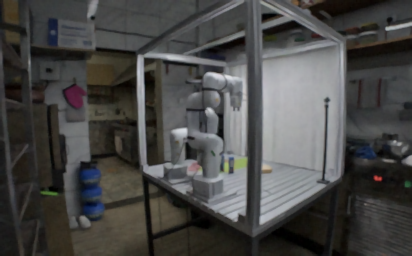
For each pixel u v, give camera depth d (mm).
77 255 1613
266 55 1605
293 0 1783
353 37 1439
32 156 654
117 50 2520
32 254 477
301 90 1449
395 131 1512
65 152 2148
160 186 1312
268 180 1243
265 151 1732
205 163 1021
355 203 1325
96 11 2261
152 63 3369
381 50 1430
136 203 2697
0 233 287
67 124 2183
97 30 2290
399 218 1153
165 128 2900
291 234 1790
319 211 1523
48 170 1317
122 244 1804
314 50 1349
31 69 1940
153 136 3615
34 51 1854
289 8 787
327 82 1301
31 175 654
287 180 1227
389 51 1447
